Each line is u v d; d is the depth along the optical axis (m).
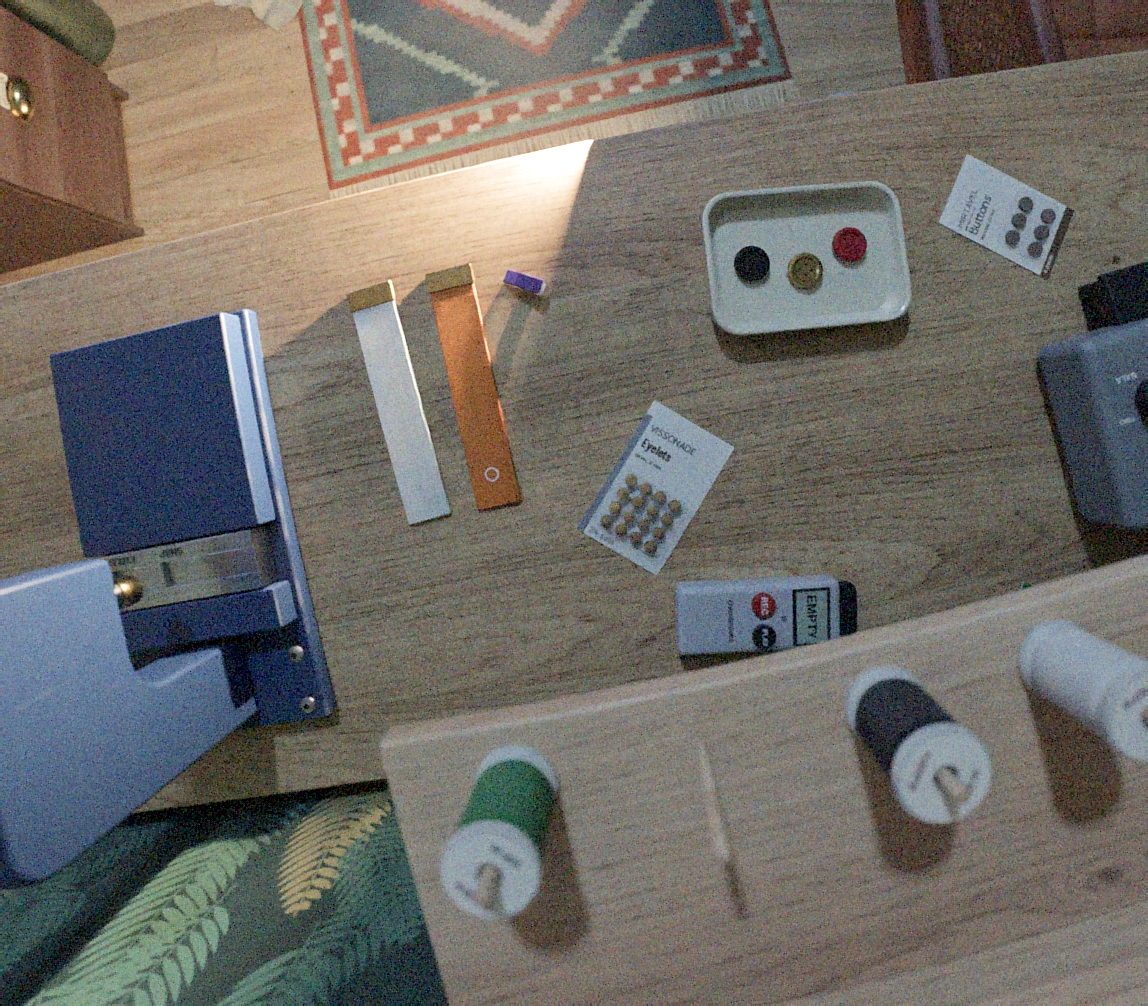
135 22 1.340
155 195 1.325
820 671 0.210
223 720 0.355
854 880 0.207
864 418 0.413
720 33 1.339
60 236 1.214
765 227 0.414
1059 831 0.208
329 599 0.407
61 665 0.261
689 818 0.208
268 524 0.395
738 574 0.409
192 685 0.338
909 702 0.184
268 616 0.373
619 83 1.333
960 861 0.207
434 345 0.414
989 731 0.209
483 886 0.155
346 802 0.413
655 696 0.210
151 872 0.358
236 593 0.375
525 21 1.338
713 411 0.413
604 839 0.207
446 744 0.208
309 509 0.409
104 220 1.203
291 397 0.412
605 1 1.340
